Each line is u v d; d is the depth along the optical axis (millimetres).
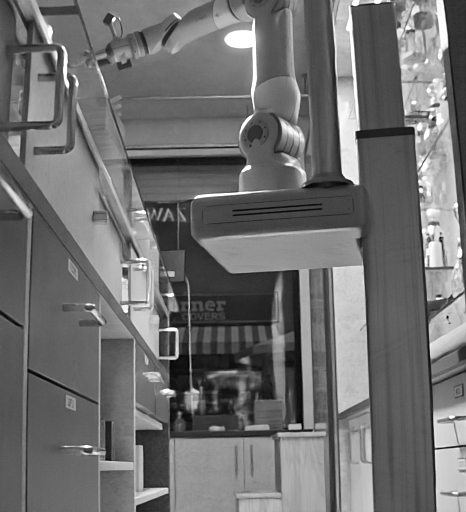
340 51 3620
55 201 1092
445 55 1648
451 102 1618
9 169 816
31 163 958
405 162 1513
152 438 2780
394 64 1572
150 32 1890
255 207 1474
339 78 3856
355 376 3552
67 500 1067
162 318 2870
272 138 1644
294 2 1756
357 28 1602
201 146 5365
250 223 1471
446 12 1643
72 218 1211
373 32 1594
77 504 1135
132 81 5074
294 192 1469
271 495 3581
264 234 1472
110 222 1745
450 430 1841
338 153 1484
